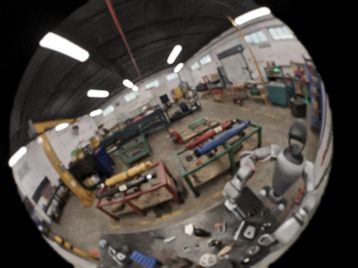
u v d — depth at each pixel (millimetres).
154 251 382
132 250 397
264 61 2935
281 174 306
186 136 3259
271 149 385
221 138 1357
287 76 1866
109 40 2054
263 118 2286
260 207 367
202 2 929
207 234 406
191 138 3284
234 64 5349
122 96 12310
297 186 541
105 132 13438
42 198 1660
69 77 2217
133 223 1428
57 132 5311
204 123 3393
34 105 1202
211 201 1341
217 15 1756
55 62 951
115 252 354
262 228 233
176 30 3112
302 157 197
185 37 4184
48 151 1543
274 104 2484
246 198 482
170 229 527
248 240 218
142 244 447
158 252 371
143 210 1665
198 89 12296
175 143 3462
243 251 187
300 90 1463
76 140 7794
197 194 1516
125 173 1623
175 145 3350
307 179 116
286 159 283
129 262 284
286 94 1710
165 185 1315
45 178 2309
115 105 12523
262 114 2459
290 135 225
